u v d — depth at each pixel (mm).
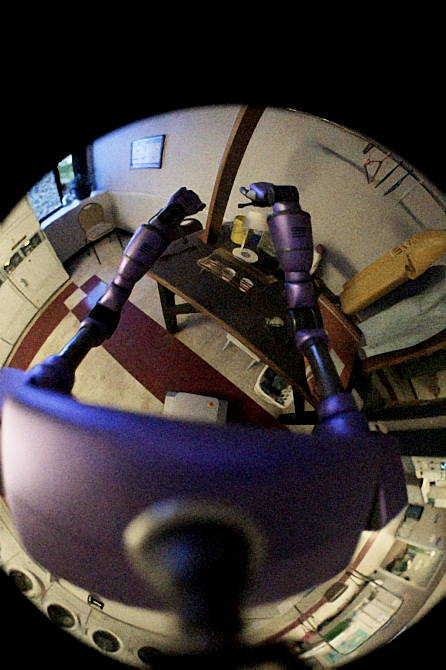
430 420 1129
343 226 603
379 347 586
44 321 1130
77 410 82
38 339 1088
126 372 1429
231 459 99
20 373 110
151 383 1486
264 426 1723
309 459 114
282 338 856
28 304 828
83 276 1362
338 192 389
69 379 259
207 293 782
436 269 240
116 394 1371
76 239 1049
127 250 335
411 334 410
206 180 641
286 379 839
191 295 756
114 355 1413
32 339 1047
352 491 121
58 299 1218
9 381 90
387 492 168
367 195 285
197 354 1654
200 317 1728
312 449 119
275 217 289
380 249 562
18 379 103
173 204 312
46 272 817
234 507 93
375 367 856
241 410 1684
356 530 116
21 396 61
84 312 1345
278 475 104
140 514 76
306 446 120
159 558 54
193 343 1660
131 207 1060
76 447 72
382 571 1749
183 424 106
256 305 850
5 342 683
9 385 88
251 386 1755
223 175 354
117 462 79
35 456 57
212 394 1631
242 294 839
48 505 52
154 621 347
